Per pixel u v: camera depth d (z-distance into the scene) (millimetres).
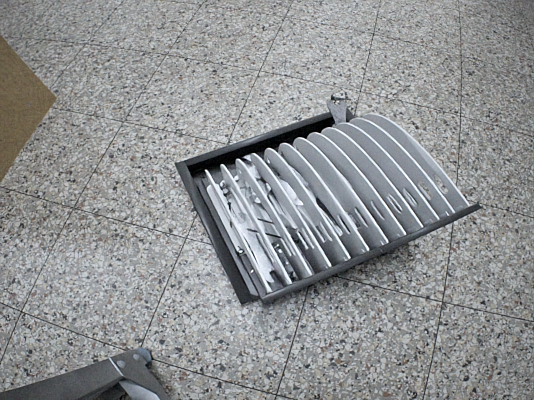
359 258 439
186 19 1009
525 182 787
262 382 617
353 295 682
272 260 515
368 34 985
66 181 784
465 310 667
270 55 943
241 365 630
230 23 1000
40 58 953
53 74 923
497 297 677
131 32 989
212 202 676
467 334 648
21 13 1059
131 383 516
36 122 841
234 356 636
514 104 886
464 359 628
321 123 817
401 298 679
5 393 251
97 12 1036
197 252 717
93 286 687
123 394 604
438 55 955
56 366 621
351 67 926
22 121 792
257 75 912
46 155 813
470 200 766
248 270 603
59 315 662
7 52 668
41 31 1007
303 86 897
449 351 636
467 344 640
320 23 1002
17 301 671
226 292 684
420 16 1029
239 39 970
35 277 692
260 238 538
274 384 616
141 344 643
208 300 678
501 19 1049
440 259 711
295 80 905
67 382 348
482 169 800
